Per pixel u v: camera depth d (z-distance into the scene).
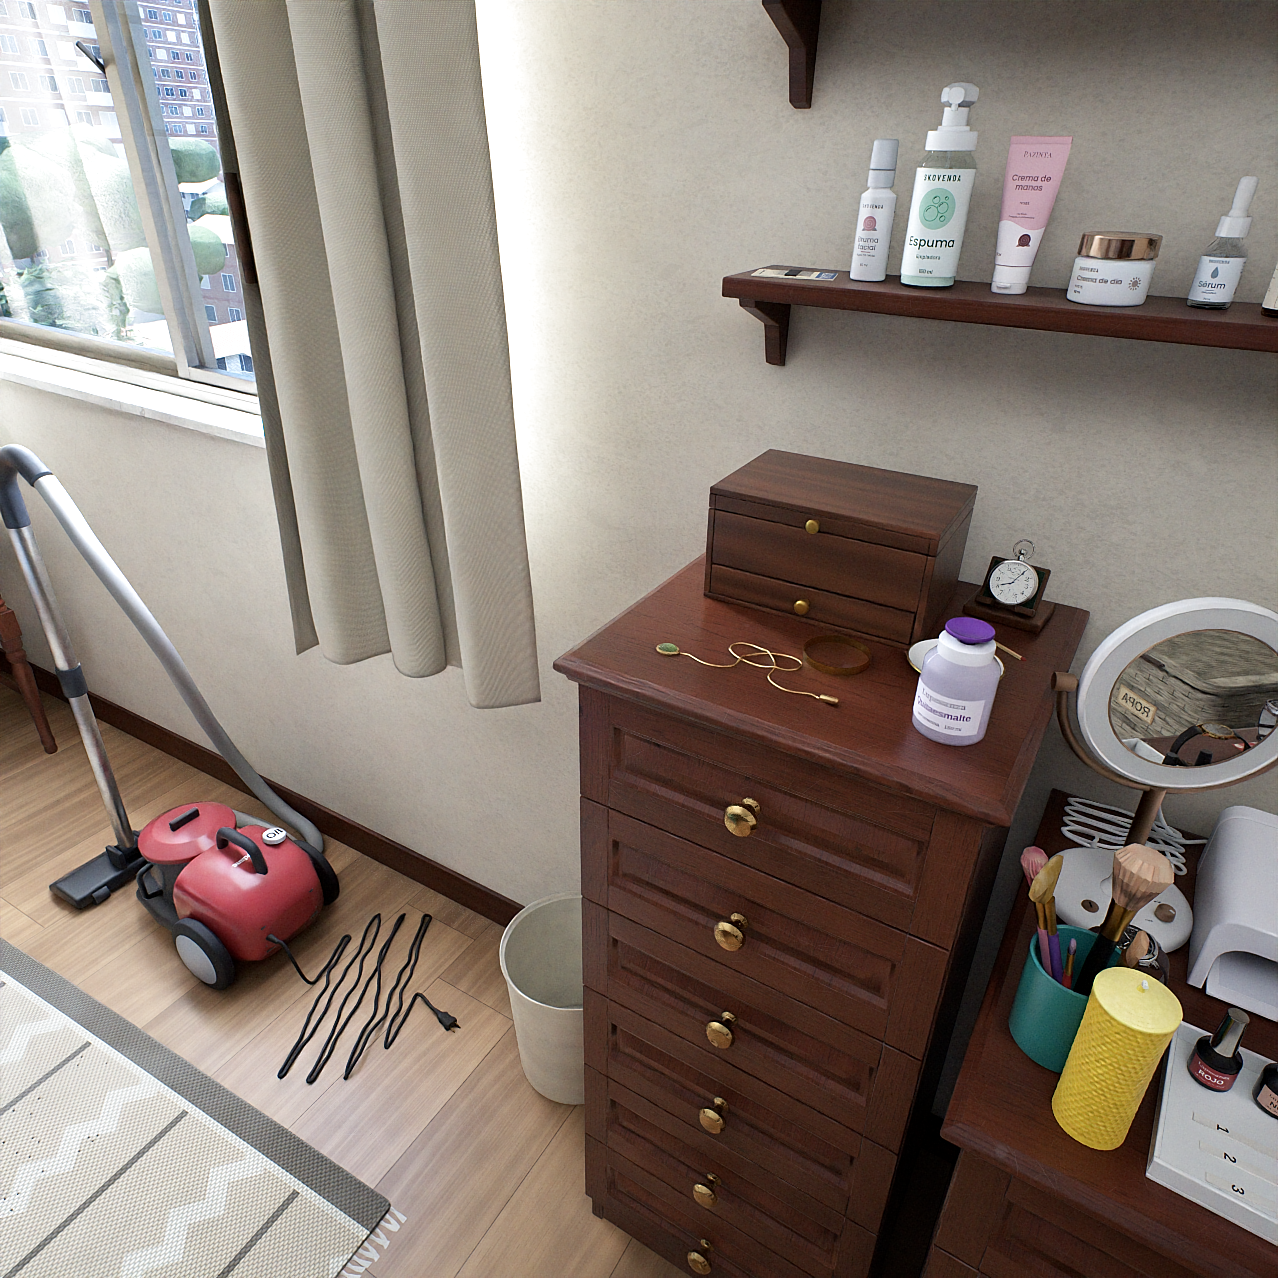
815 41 0.912
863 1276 1.060
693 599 0.998
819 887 0.847
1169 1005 0.657
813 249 1.003
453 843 1.872
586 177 1.108
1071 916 0.901
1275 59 0.755
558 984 1.683
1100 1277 0.728
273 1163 1.447
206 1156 1.456
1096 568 0.986
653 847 0.946
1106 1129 0.700
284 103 1.058
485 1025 1.677
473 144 0.970
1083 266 0.801
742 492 0.930
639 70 1.023
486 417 1.110
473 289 1.039
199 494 1.826
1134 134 0.819
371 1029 1.643
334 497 1.286
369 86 1.018
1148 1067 0.666
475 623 1.234
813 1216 1.064
